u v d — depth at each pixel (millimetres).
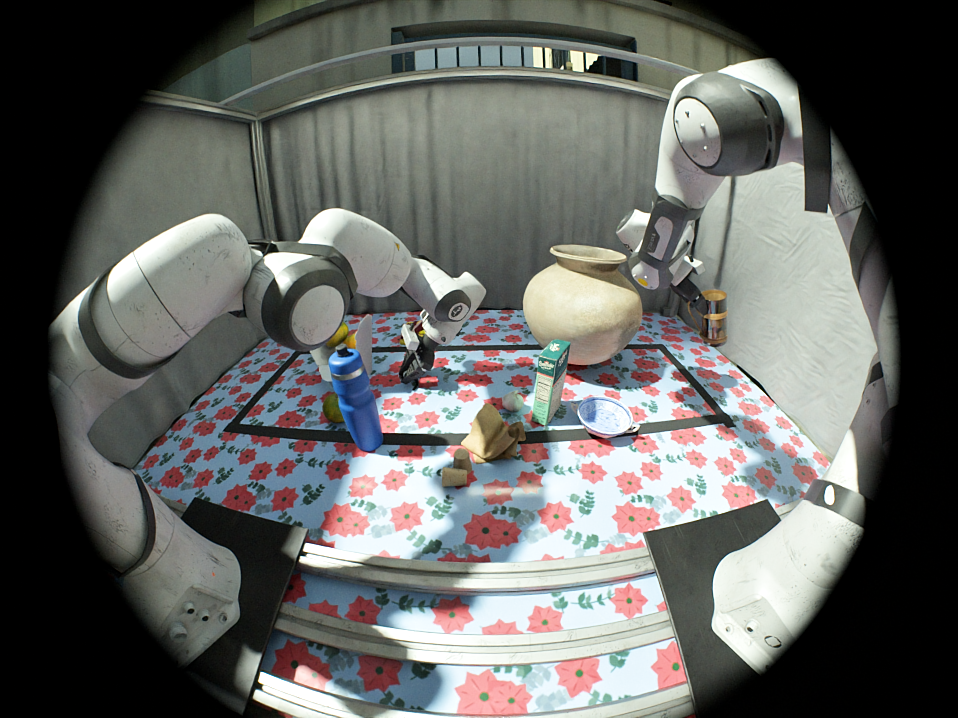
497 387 791
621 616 295
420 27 726
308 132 892
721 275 895
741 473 466
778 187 533
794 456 463
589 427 583
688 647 207
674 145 275
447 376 842
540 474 540
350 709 178
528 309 785
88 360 125
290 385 815
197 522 352
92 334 119
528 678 240
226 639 209
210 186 709
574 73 730
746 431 566
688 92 157
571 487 508
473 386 798
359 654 262
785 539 186
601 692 210
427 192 1050
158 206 523
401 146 944
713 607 240
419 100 850
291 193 1024
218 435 610
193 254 186
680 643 215
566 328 699
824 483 161
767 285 667
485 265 1205
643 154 911
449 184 1030
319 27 664
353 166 981
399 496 503
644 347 959
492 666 257
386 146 936
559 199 1038
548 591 338
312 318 274
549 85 803
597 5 620
